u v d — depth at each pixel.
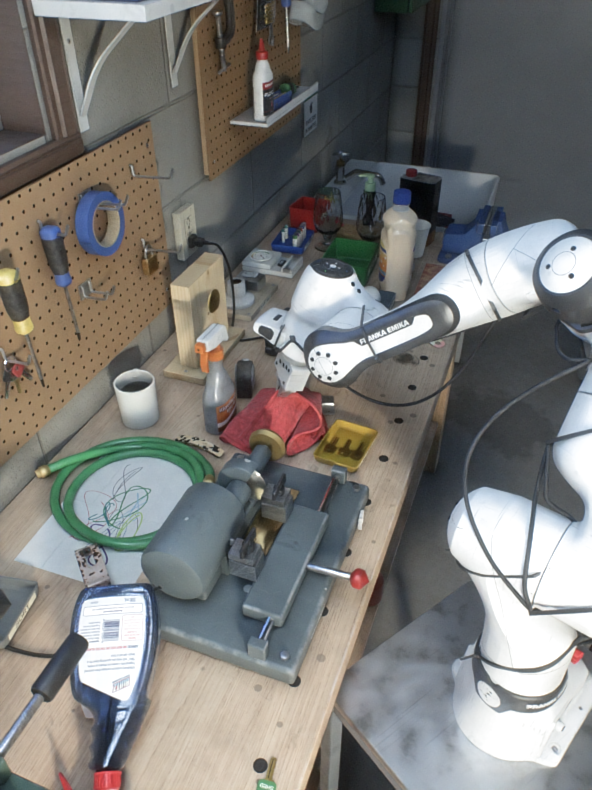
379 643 1.986
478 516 0.794
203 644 0.953
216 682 0.939
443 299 0.924
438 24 2.943
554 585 0.739
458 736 0.965
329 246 1.892
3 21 1.020
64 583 1.073
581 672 0.964
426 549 2.259
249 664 0.938
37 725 0.894
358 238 2.026
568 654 0.830
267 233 2.105
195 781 0.837
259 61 1.581
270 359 1.562
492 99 3.150
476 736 0.949
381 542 1.132
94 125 1.219
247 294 1.736
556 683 0.861
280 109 1.685
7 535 1.153
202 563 0.943
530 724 0.898
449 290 0.928
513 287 0.891
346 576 1.000
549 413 2.817
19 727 0.659
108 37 1.204
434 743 0.958
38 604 1.043
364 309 1.082
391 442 1.330
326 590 1.019
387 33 2.912
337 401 1.435
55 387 1.233
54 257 1.111
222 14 1.515
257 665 0.931
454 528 0.810
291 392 1.237
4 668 0.959
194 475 1.239
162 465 1.285
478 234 1.892
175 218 1.542
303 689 0.930
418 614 2.062
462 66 3.116
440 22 2.935
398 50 3.059
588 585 0.721
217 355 1.263
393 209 1.658
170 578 0.959
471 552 0.794
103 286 1.307
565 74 2.988
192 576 0.936
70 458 1.257
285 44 1.872
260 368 1.534
